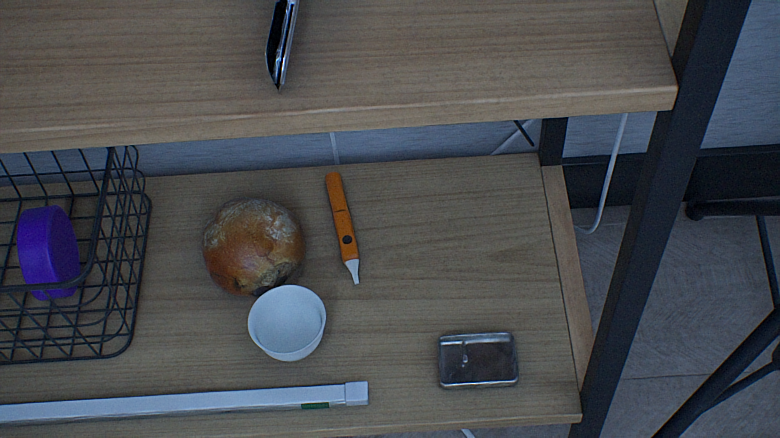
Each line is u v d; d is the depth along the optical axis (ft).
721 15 1.368
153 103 1.534
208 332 2.808
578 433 2.706
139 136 1.538
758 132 3.285
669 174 1.684
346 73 1.551
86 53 1.613
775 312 2.261
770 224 3.478
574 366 2.682
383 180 3.117
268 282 2.794
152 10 1.670
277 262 2.799
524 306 2.804
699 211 3.387
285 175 3.152
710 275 3.362
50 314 2.858
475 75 1.533
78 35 1.642
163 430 2.629
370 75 1.546
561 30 1.585
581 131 3.240
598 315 3.290
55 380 2.740
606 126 3.223
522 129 3.011
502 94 1.505
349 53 1.579
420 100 1.507
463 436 3.051
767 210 2.740
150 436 2.620
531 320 2.774
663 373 3.146
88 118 1.522
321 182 3.126
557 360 2.692
